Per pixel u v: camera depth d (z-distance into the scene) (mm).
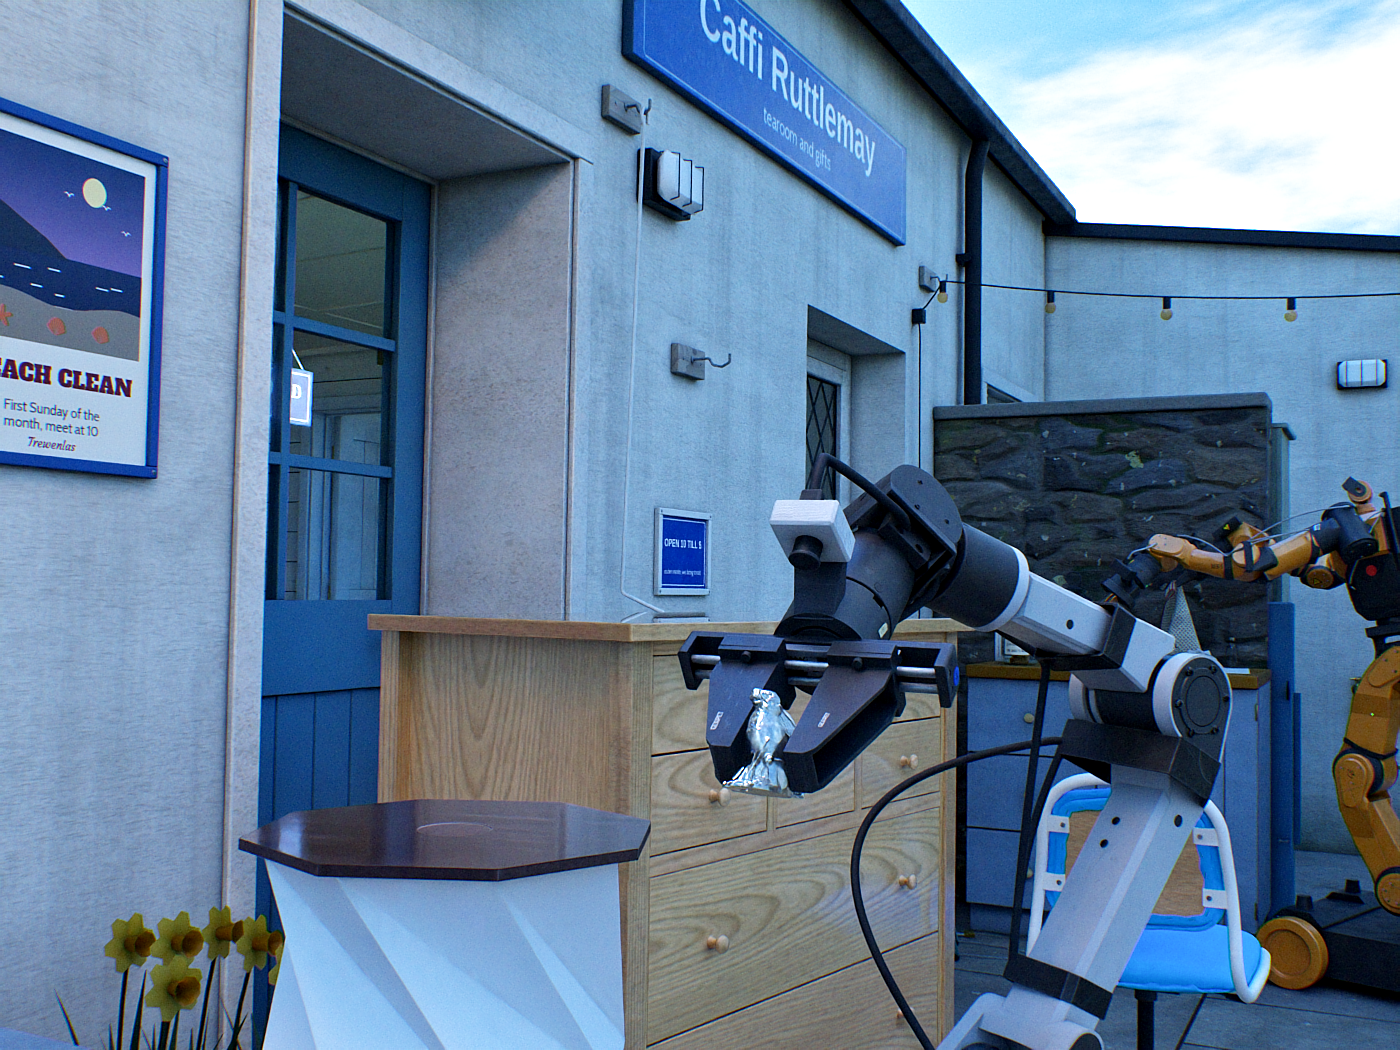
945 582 852
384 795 1949
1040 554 4961
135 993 1903
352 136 2775
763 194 3800
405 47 2410
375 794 2911
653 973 1723
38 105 1775
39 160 1769
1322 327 6218
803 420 4042
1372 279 6135
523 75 2763
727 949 1808
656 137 3256
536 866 492
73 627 1819
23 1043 1399
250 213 2084
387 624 1921
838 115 4224
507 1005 513
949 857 2345
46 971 1777
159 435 1948
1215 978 2299
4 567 1729
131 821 1900
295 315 2706
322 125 2710
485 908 494
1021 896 928
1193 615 4718
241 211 2088
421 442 3037
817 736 673
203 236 2021
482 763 1871
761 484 3775
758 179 3771
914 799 2263
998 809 4539
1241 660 4643
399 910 497
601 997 560
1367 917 4127
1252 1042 3483
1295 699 4628
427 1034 493
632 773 1688
